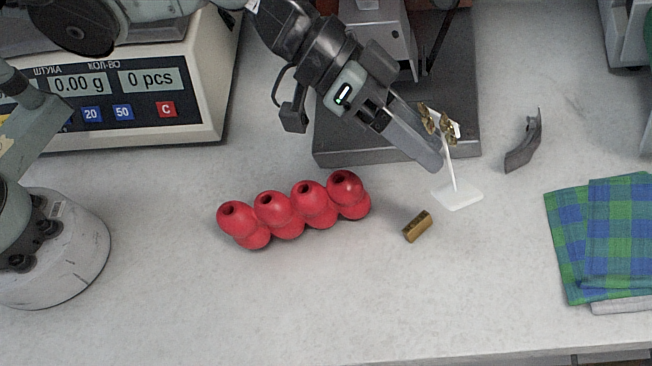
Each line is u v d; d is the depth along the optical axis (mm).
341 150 561
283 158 593
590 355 640
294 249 546
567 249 531
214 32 593
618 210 538
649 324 506
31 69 545
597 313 505
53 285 501
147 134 572
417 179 578
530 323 508
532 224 552
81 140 573
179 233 556
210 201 571
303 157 593
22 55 546
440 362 516
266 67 649
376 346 502
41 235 495
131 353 503
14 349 507
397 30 489
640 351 641
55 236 499
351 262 538
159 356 502
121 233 557
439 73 602
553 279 526
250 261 541
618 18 586
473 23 659
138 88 555
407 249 543
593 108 613
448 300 519
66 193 578
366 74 348
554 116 610
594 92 623
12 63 542
